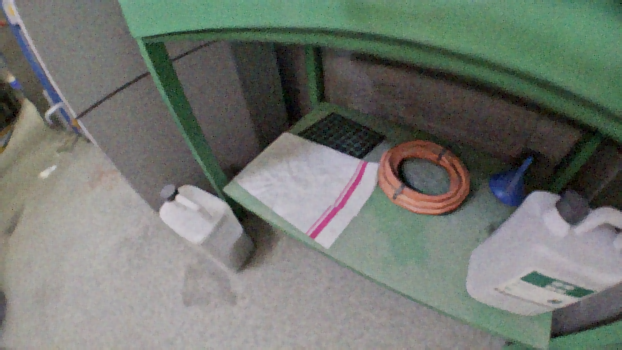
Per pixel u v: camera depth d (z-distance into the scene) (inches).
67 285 19.66
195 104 20.58
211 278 22.43
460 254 15.95
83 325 16.39
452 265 15.42
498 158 23.94
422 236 17.51
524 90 3.41
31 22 6.25
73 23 8.70
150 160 18.34
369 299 20.35
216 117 23.49
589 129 13.87
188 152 21.93
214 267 23.38
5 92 88.86
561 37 2.06
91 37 10.22
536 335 10.16
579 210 6.73
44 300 17.21
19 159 46.43
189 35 8.15
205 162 19.53
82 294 19.22
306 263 23.56
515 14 2.32
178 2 6.08
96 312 17.95
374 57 25.48
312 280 22.18
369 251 17.07
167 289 21.21
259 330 18.61
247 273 22.91
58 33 8.12
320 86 31.41
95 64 11.29
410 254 16.54
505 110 20.10
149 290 20.92
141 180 18.07
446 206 17.88
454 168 20.44
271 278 22.48
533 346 9.70
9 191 34.29
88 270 21.79
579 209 6.76
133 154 16.63
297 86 35.99
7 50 32.29
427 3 3.01
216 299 20.76
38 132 59.87
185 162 22.01
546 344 9.43
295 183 22.27
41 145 50.33
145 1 7.01
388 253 16.80
